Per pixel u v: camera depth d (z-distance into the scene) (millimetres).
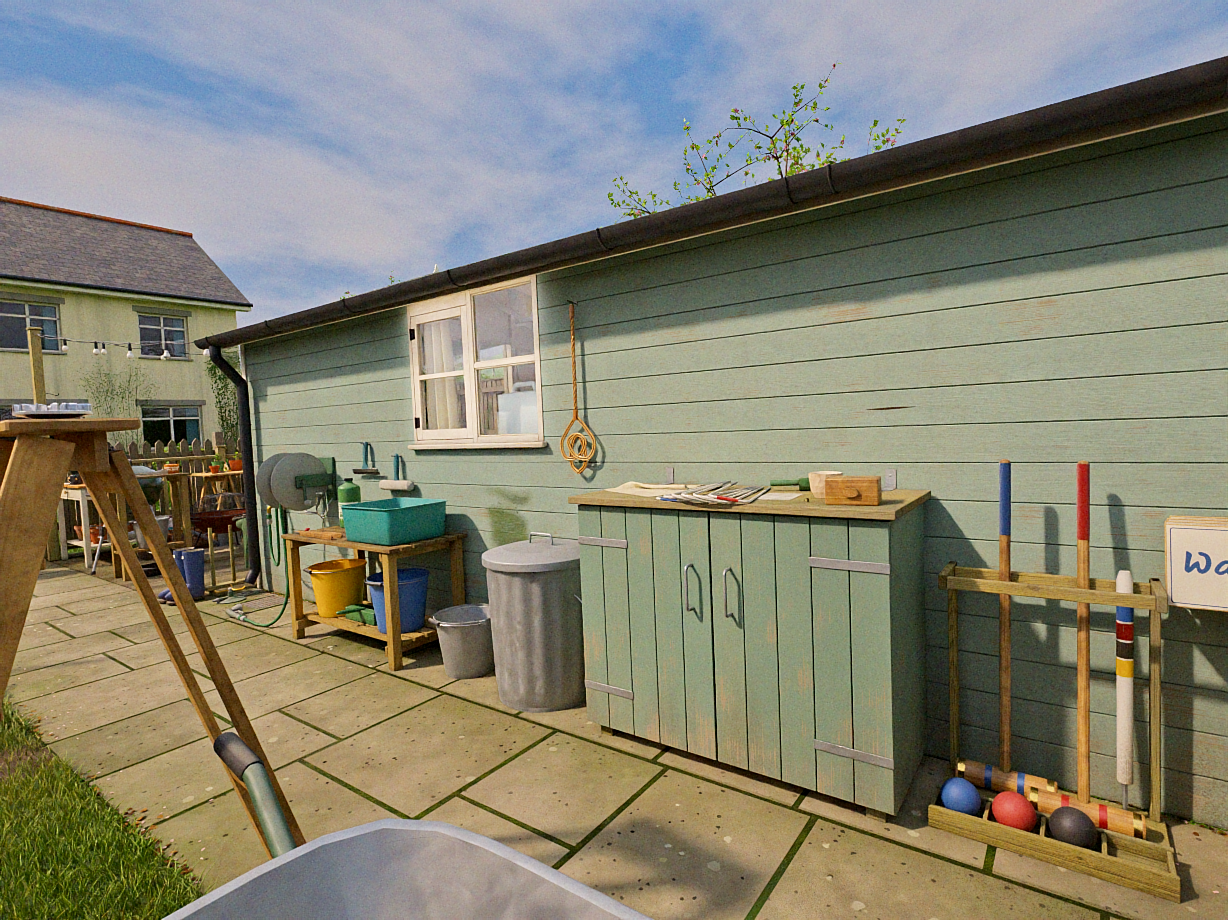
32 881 1544
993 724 1838
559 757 2025
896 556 1604
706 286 2285
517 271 2550
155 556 1155
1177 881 1330
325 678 2771
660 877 1472
